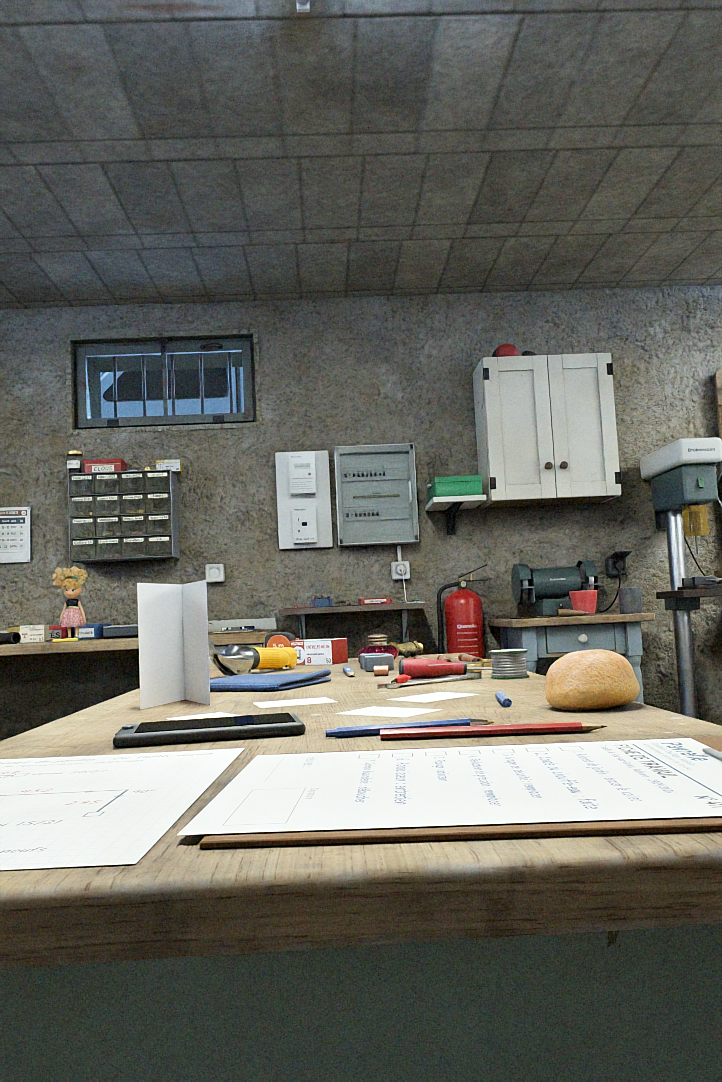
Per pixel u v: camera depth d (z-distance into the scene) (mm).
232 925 323
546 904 327
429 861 335
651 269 3581
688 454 3266
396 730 656
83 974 377
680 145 2611
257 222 2985
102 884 327
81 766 600
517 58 2159
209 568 3555
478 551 3655
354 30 2026
